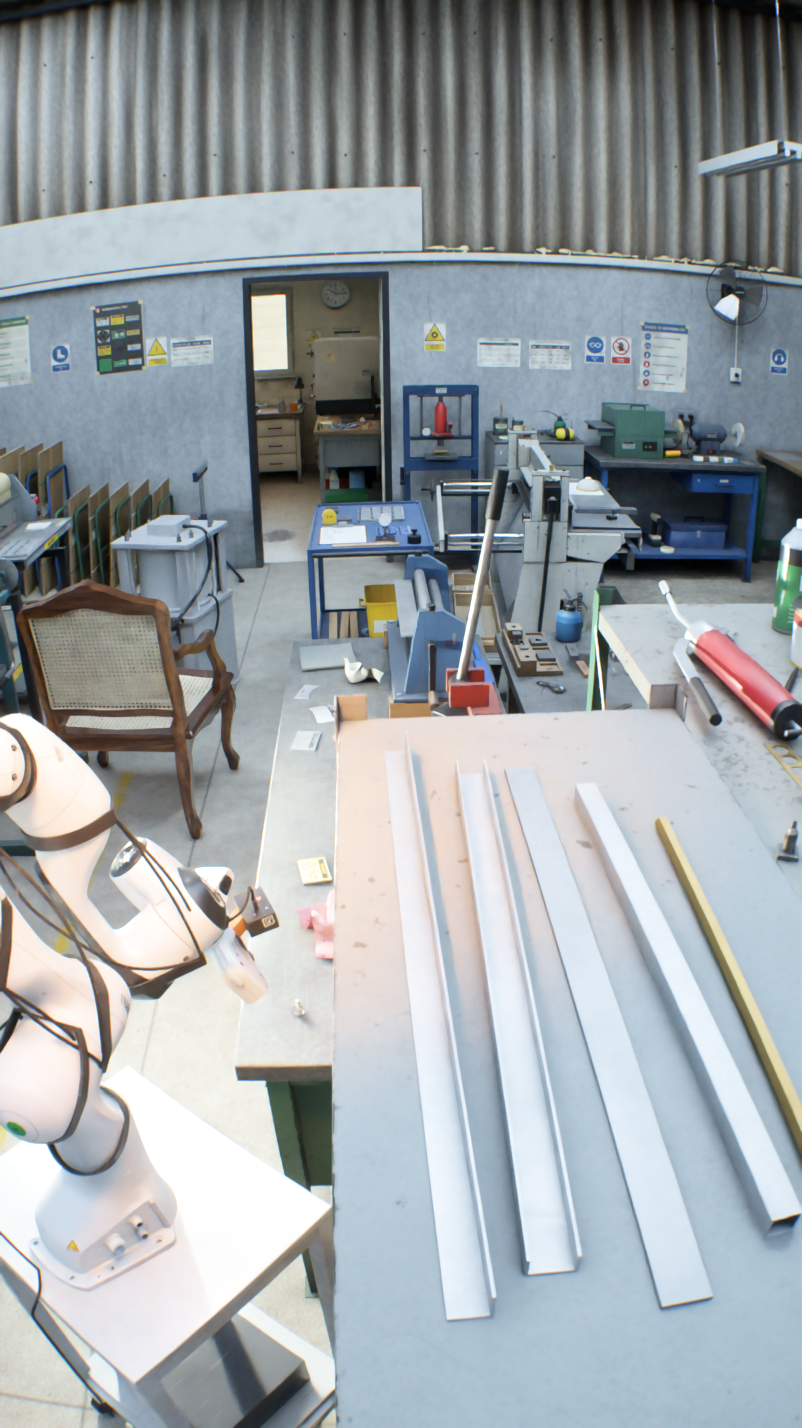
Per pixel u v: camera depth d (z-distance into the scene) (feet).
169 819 11.737
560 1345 1.281
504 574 15.503
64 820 3.219
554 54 16.763
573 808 2.880
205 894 3.765
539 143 17.876
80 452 20.062
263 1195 3.675
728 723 4.049
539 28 16.549
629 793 2.955
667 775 3.054
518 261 18.758
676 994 2.010
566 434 19.299
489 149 17.916
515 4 16.254
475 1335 1.309
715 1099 1.736
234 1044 8.173
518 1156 1.678
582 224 18.667
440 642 7.768
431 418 20.374
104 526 20.255
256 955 5.254
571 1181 1.620
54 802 3.178
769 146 12.980
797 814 3.344
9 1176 3.624
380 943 2.308
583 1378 1.214
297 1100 4.920
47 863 3.312
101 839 3.352
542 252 18.776
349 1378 1.228
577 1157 1.675
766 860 2.586
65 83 16.197
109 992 3.212
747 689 4.078
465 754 3.208
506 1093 1.773
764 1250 1.419
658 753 3.194
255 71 16.708
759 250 19.025
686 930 2.318
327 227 18.292
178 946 3.671
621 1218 1.528
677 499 21.530
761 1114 1.734
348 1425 1.141
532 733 3.344
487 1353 1.274
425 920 2.381
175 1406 2.993
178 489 20.663
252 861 10.910
